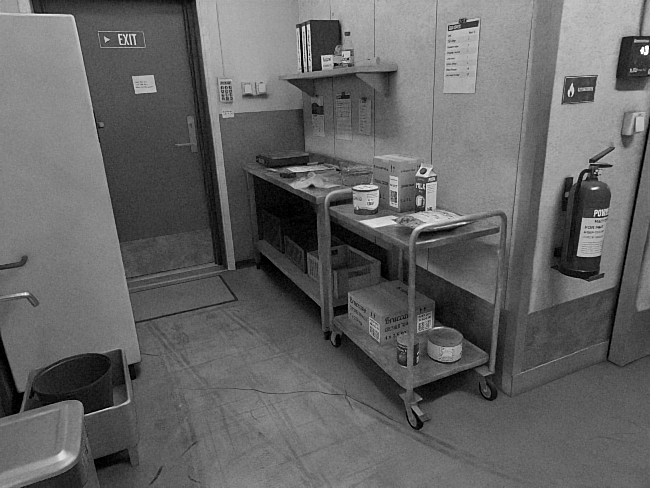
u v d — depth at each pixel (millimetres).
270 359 2548
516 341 2061
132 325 2321
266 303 3221
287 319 2983
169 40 3399
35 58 1858
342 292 2686
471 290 2267
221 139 3536
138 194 3599
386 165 2224
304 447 1913
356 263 3011
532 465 1776
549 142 1811
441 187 2337
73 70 1923
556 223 1960
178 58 3457
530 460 1800
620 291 2269
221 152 3547
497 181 1994
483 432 1952
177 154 3640
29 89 1878
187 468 1834
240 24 3369
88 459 1356
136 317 3091
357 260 2993
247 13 3369
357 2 2739
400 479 1738
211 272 3818
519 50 1780
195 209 3819
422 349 2210
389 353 2189
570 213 1848
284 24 3501
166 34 3380
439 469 1775
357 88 2908
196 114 3593
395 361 2124
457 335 2114
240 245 3839
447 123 2215
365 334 2366
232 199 3702
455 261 2338
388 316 2211
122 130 3430
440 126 2264
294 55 3597
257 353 2612
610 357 2378
